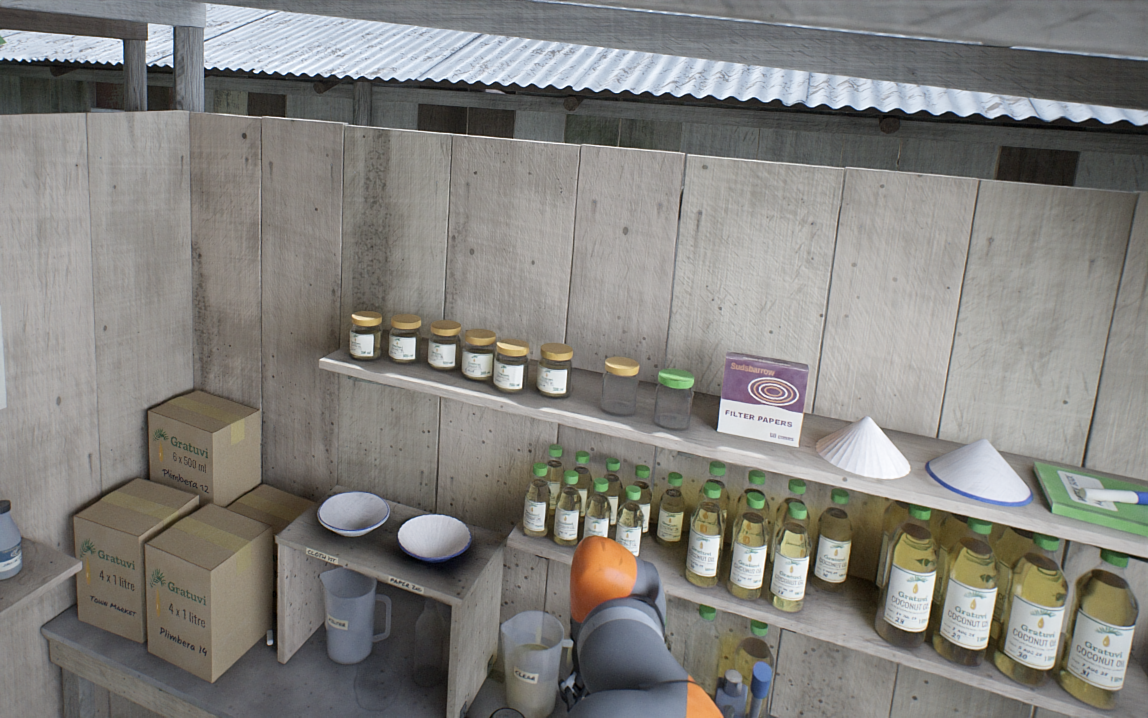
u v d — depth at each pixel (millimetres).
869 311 1555
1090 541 1221
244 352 2234
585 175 1755
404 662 1854
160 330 2177
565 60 3396
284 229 2114
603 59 3364
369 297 2034
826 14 553
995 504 1287
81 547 1893
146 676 1770
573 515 1675
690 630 1805
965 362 1498
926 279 1506
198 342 2301
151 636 1830
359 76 3395
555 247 1807
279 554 1780
